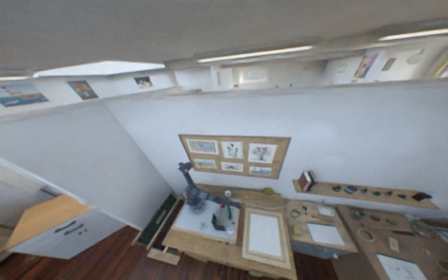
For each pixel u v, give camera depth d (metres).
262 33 0.902
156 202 1.697
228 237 1.007
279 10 0.574
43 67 1.446
